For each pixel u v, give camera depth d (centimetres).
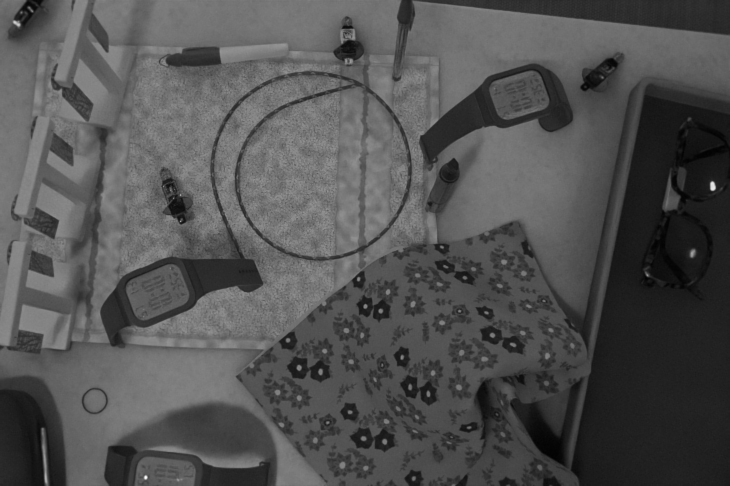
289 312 65.4
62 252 66.2
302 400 63.5
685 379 64.2
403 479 61.3
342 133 67.7
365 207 66.7
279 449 64.2
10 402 60.4
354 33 68.2
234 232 66.4
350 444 64.0
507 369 57.4
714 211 66.3
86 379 65.1
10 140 68.1
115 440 64.3
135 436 64.4
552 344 59.5
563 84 68.8
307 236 66.4
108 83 65.0
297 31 69.5
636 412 63.8
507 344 58.2
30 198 55.5
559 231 66.8
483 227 66.9
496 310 61.1
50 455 64.1
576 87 68.7
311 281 65.8
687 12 149.1
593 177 67.5
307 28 69.6
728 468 63.1
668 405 63.9
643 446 63.4
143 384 65.0
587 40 69.4
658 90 66.6
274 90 68.3
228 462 64.0
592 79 67.2
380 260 64.4
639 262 65.6
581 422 63.7
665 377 64.2
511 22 69.6
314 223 66.5
